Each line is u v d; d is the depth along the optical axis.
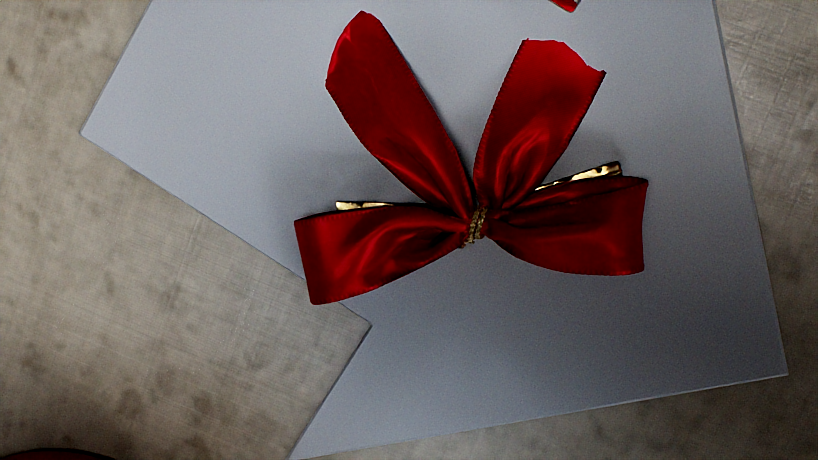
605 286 0.262
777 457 0.261
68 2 0.280
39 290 0.293
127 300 0.289
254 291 0.281
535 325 0.267
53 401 0.297
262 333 0.282
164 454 0.293
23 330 0.296
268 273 0.280
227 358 0.285
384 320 0.274
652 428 0.266
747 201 0.253
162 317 0.287
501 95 0.259
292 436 0.285
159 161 0.280
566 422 0.270
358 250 0.262
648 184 0.251
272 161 0.274
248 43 0.271
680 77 0.252
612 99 0.256
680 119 0.254
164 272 0.285
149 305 0.288
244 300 0.282
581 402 0.267
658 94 0.254
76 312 0.292
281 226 0.276
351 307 0.276
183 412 0.290
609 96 0.256
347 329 0.278
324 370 0.280
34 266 0.293
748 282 0.256
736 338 0.258
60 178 0.288
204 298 0.284
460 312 0.270
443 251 0.261
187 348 0.287
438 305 0.271
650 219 0.258
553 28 0.256
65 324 0.293
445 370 0.273
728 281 0.256
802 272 0.254
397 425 0.278
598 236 0.249
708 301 0.258
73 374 0.295
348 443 0.281
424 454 0.278
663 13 0.251
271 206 0.276
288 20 0.269
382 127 0.261
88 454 0.297
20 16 0.284
